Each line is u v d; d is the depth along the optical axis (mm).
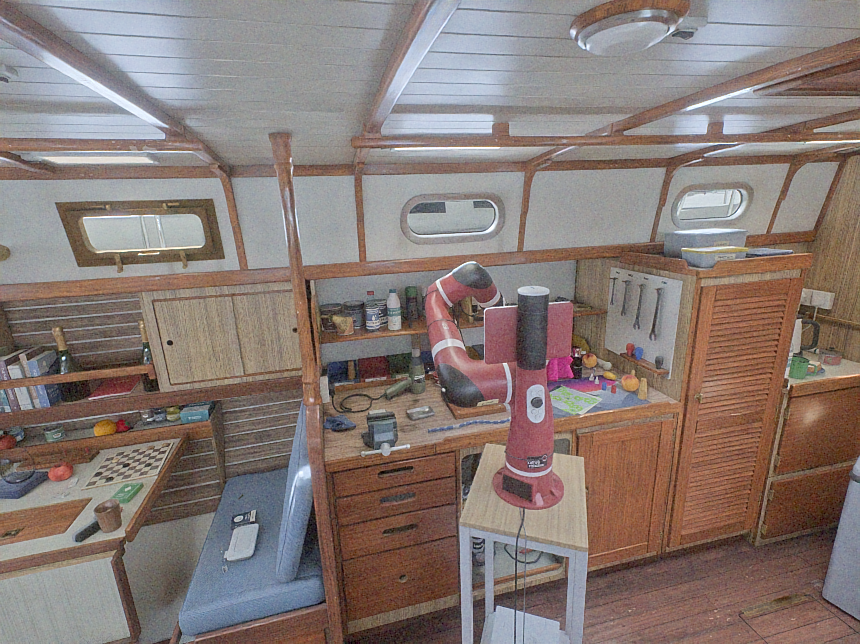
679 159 1858
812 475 2085
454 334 1331
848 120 1279
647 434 1766
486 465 1386
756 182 2088
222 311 1757
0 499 1594
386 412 1516
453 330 1346
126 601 1364
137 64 653
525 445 1183
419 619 1809
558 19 546
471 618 1240
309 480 1362
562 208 1892
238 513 1785
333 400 1911
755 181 2084
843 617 1793
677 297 1724
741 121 1316
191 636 1400
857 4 552
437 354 1290
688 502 1937
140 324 1787
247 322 1801
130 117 941
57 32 541
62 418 1678
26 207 1422
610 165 1849
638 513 1878
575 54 683
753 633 1734
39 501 1571
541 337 1117
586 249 1984
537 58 692
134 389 1869
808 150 1981
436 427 1647
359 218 1675
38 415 1655
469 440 1561
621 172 1892
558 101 966
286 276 1692
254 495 1885
